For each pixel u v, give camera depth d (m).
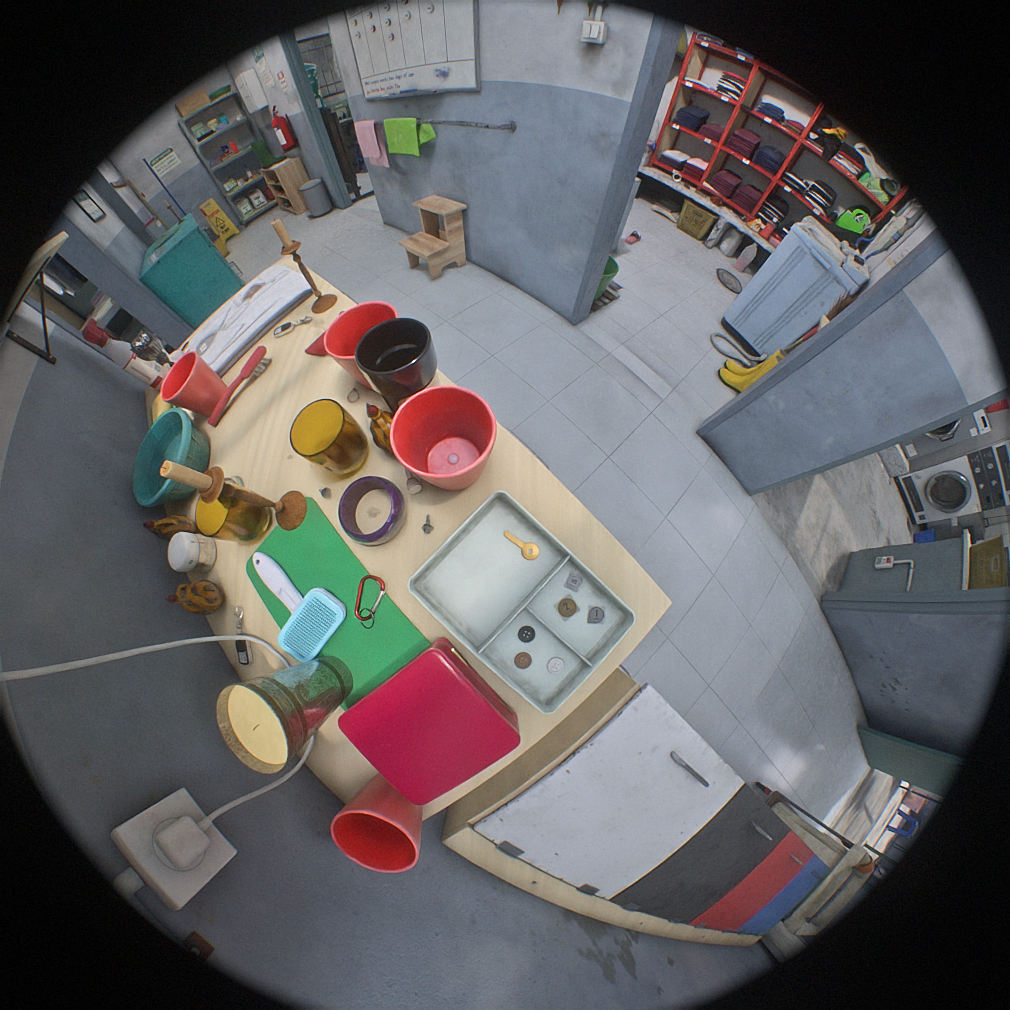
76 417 0.177
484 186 0.896
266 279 0.407
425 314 1.364
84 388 0.200
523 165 0.698
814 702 0.959
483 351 1.309
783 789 0.845
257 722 0.165
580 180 0.642
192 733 0.173
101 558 0.176
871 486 1.240
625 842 0.300
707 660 1.040
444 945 0.127
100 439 0.228
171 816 0.077
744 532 1.153
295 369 0.384
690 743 0.340
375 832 0.216
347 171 1.412
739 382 1.244
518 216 0.965
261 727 0.165
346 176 1.464
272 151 1.214
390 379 0.242
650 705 0.356
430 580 0.322
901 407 0.336
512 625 0.314
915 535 1.134
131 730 0.110
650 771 0.332
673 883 0.263
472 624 0.313
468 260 1.466
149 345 0.255
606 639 0.307
